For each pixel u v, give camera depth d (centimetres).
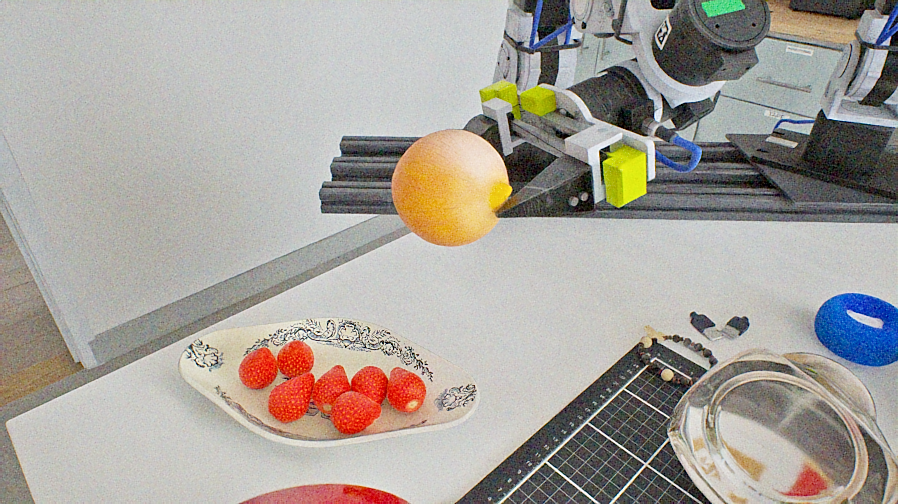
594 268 59.9
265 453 40.6
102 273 161.3
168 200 165.6
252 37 162.6
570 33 60.3
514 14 60.3
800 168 70.3
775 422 36.1
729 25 34.5
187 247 176.0
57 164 142.2
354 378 42.2
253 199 185.0
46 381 165.3
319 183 200.7
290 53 172.6
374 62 195.2
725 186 73.5
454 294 55.9
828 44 156.6
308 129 188.2
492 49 232.7
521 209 35.9
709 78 35.7
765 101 172.2
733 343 50.6
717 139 187.2
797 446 35.4
